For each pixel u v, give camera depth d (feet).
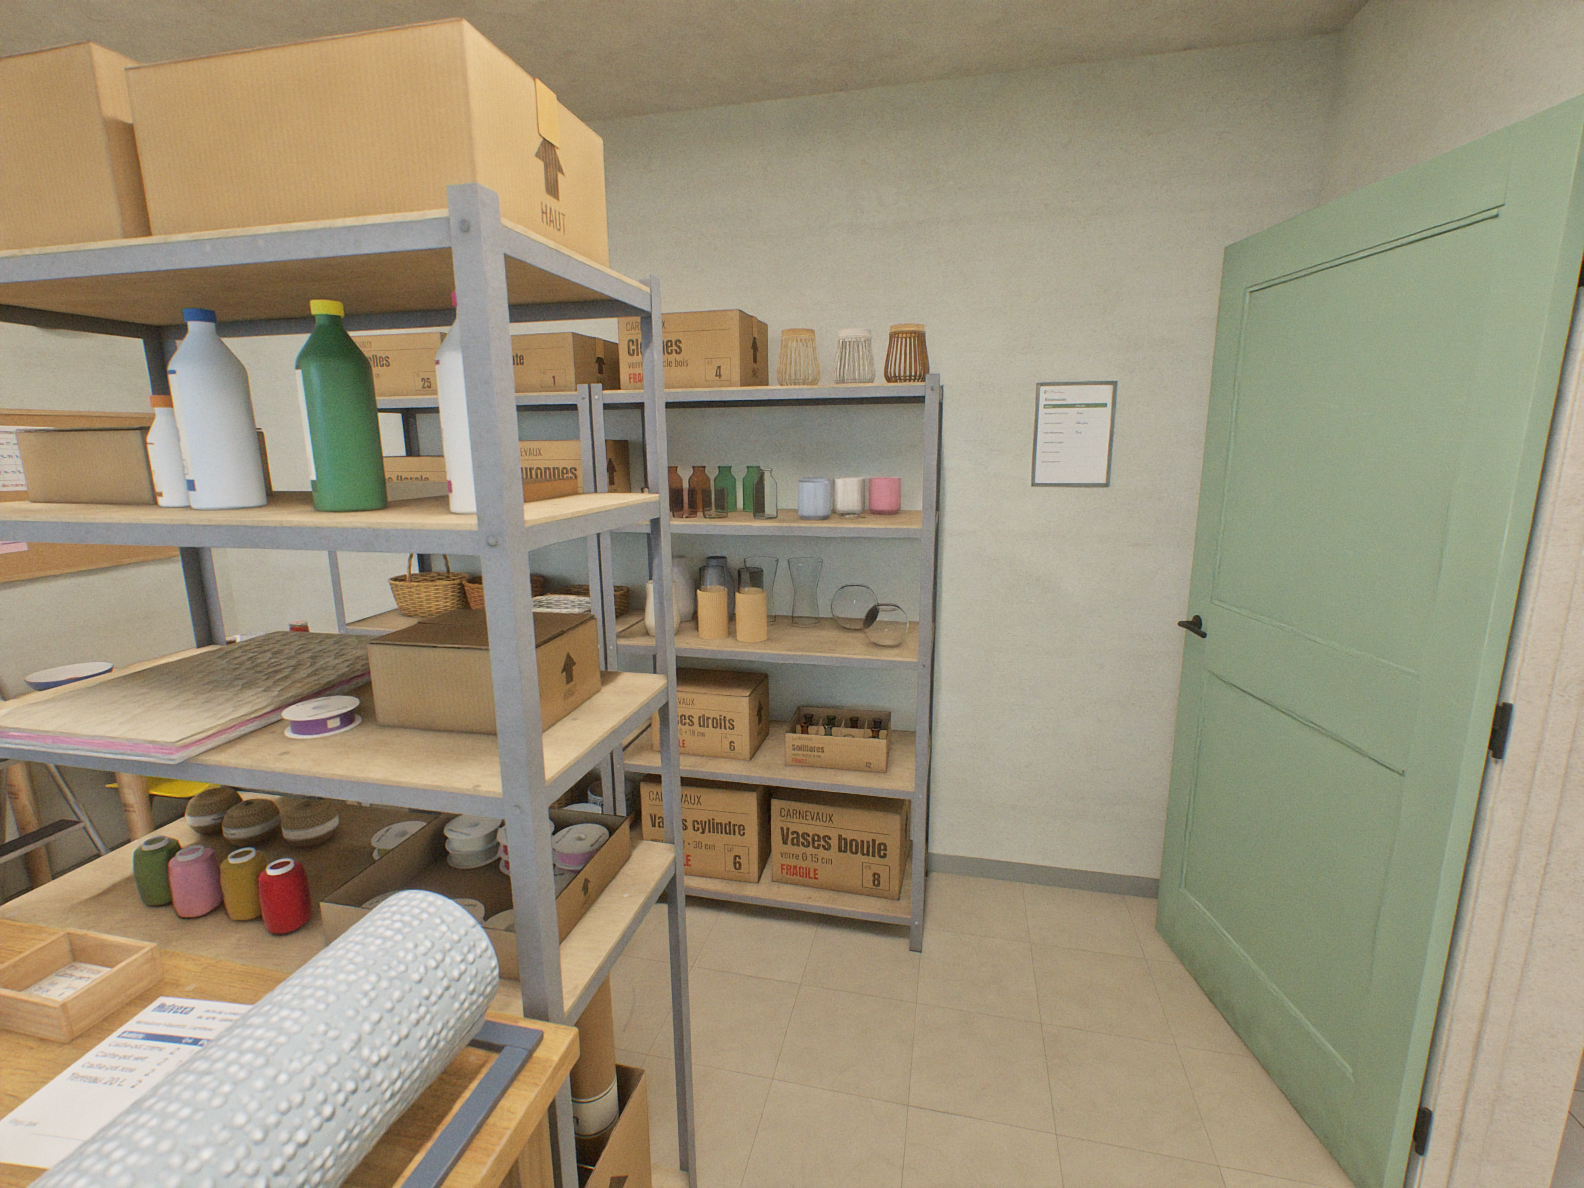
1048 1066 6.079
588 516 3.118
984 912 8.060
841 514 7.228
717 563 8.182
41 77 2.898
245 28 6.180
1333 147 6.442
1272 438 5.868
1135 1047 6.260
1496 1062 4.472
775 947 7.538
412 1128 2.422
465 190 2.336
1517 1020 4.431
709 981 7.073
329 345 2.938
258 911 3.695
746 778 7.521
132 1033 2.824
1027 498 7.760
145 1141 1.667
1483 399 4.077
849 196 7.582
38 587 8.277
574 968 3.338
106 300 3.674
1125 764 8.069
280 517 2.845
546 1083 2.617
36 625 8.272
